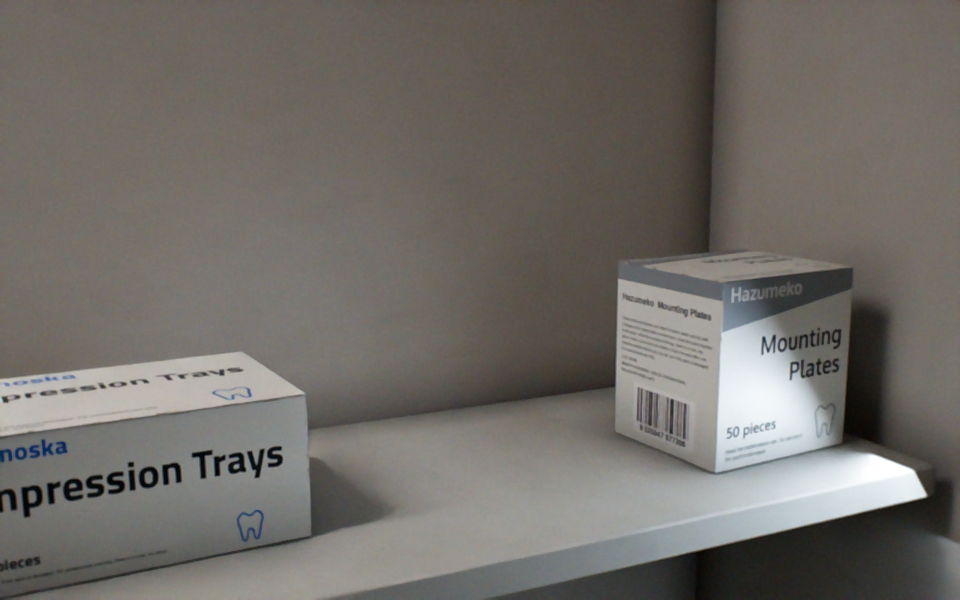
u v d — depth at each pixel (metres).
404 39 0.787
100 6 0.693
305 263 0.783
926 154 0.718
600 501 0.651
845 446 0.751
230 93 0.739
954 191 0.700
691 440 0.714
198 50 0.725
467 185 0.830
